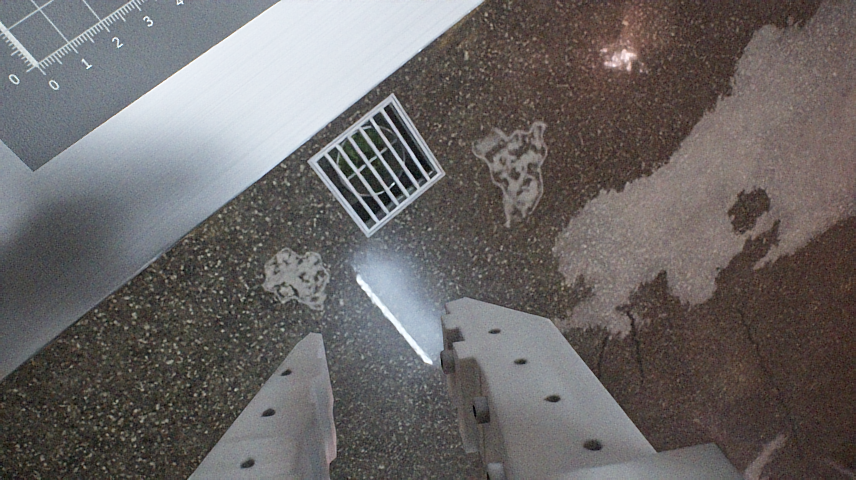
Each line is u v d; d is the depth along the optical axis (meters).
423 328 1.352
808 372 2.033
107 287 0.192
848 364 2.116
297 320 1.224
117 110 0.173
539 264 1.419
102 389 1.116
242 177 0.197
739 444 2.021
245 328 1.185
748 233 1.670
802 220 1.743
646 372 1.706
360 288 1.255
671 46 1.351
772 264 1.759
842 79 1.604
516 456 0.070
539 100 1.266
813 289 1.880
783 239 1.739
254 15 0.178
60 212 0.179
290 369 0.096
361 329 1.290
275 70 0.189
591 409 0.077
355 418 1.365
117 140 0.179
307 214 1.154
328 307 1.241
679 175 1.495
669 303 1.643
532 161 1.312
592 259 1.479
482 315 0.105
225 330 1.171
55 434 1.111
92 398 1.115
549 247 1.413
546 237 1.399
